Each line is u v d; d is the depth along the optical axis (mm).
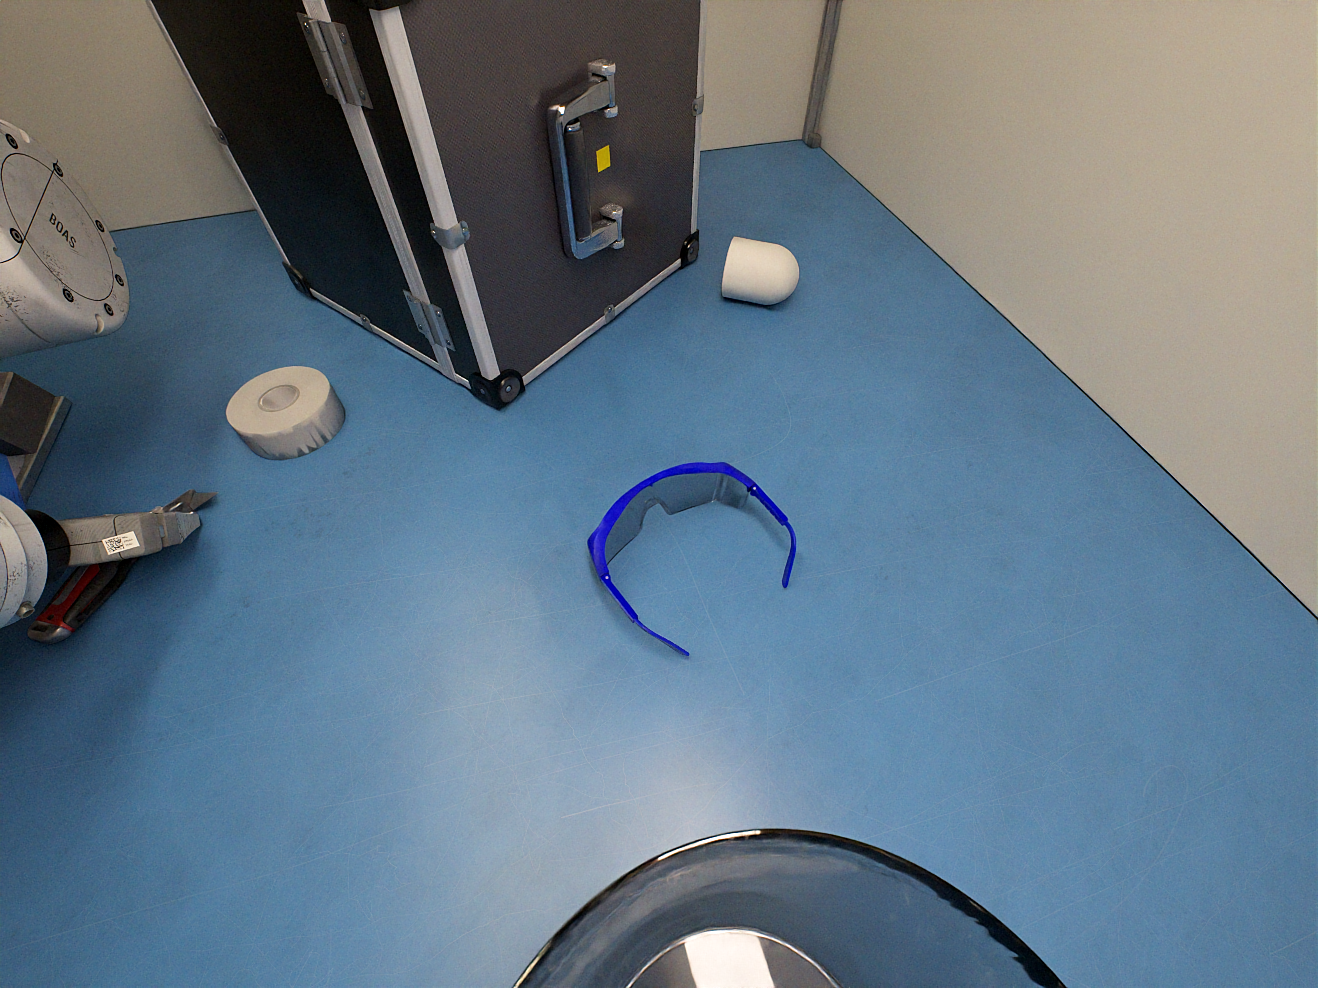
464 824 379
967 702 431
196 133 785
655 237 698
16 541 345
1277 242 444
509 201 496
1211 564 505
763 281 684
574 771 400
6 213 377
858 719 423
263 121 521
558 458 574
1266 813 384
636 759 405
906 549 513
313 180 537
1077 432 602
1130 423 596
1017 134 644
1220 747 411
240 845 370
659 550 510
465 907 352
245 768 398
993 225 706
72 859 362
